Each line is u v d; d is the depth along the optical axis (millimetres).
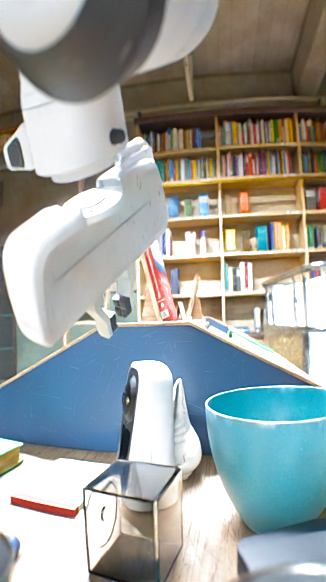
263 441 308
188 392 611
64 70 141
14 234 268
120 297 373
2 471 504
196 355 613
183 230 3852
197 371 611
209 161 3592
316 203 3549
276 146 3483
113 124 267
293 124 3547
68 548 335
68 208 286
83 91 155
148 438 415
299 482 302
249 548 249
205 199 3679
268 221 3693
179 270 3831
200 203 3606
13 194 4235
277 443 303
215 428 355
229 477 343
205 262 3793
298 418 452
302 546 237
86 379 641
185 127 3797
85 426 636
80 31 126
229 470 340
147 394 419
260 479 314
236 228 3764
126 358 632
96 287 312
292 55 3515
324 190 3410
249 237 3538
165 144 3669
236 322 3703
